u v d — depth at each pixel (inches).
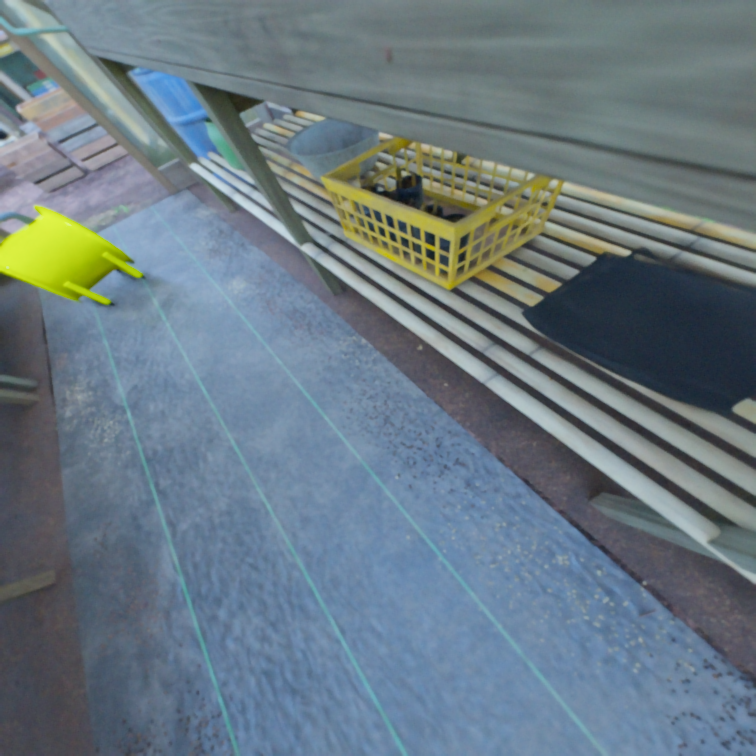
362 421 32.36
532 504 25.15
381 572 25.08
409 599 23.76
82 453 38.79
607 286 20.00
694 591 20.56
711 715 17.82
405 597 23.88
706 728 17.62
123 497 34.14
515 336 21.21
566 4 3.97
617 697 18.94
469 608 22.69
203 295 50.40
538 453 27.02
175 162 69.78
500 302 22.97
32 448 41.25
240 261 53.10
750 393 15.93
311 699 22.07
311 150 39.16
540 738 18.79
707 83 3.60
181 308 49.92
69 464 38.34
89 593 29.54
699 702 18.15
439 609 23.04
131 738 23.21
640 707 18.54
